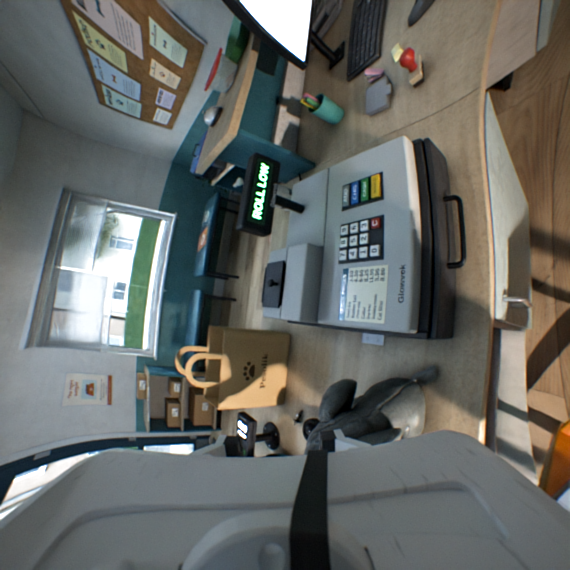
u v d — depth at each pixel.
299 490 0.069
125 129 2.223
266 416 0.839
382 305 0.399
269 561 0.053
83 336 2.305
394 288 0.386
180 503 0.076
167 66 1.513
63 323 2.199
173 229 2.973
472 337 0.373
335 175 0.535
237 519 0.056
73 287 2.275
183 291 3.060
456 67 0.443
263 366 0.745
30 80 1.822
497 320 0.421
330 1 0.825
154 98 1.805
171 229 2.981
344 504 0.075
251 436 0.710
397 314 0.374
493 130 0.450
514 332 0.754
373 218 0.437
